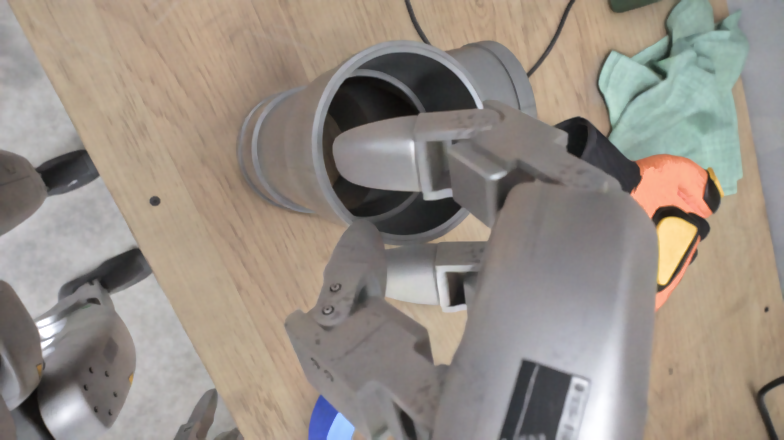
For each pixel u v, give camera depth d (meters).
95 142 0.332
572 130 0.452
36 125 1.071
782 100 0.575
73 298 0.837
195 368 1.250
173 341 1.223
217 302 0.372
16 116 1.055
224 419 1.291
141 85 0.339
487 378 0.104
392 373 0.132
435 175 0.182
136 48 0.336
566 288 0.107
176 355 1.229
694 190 0.470
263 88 0.371
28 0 0.310
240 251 0.376
